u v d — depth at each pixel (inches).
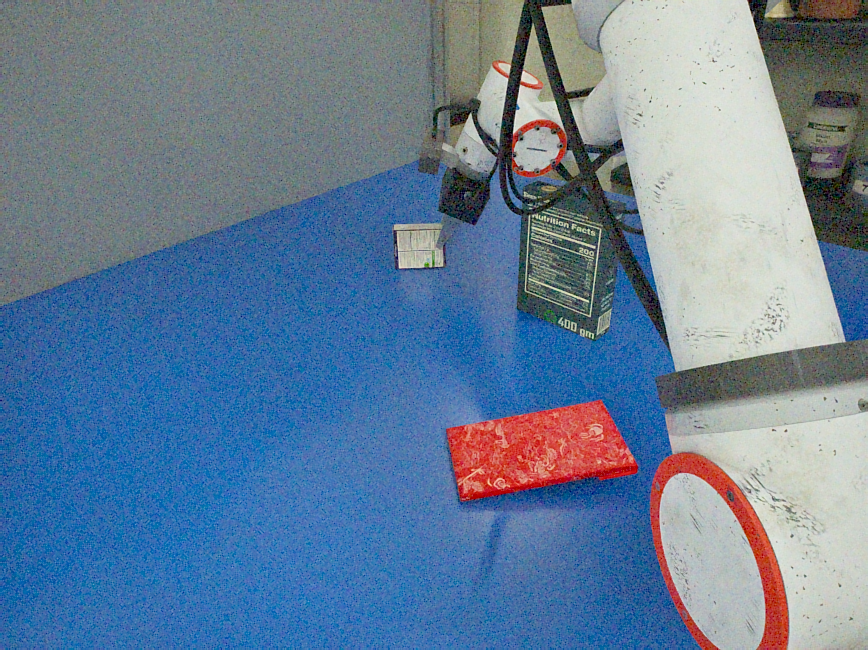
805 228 13.19
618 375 30.31
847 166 53.77
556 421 26.13
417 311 36.25
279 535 22.54
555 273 33.04
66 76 36.91
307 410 28.68
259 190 49.67
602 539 21.97
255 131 47.65
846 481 11.45
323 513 23.37
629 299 36.74
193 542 22.36
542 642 18.76
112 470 25.64
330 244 44.94
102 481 25.11
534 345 32.80
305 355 32.62
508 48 71.72
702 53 13.76
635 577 20.60
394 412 28.38
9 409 29.35
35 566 21.62
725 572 12.34
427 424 27.60
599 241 30.26
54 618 19.87
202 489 24.60
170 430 27.73
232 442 26.94
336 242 45.22
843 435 11.61
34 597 20.56
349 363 31.87
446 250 43.46
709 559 12.87
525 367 31.11
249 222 49.13
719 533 12.39
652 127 14.31
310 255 43.40
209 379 31.01
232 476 25.17
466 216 36.72
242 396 29.73
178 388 30.43
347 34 51.01
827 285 13.15
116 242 42.46
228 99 45.13
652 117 14.30
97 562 21.71
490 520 22.86
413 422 27.74
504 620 19.42
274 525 22.94
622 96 15.21
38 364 32.60
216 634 19.28
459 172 36.77
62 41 36.15
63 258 40.21
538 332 33.90
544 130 30.17
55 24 35.60
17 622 19.78
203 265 42.52
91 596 20.54
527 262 34.17
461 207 36.40
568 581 20.55
